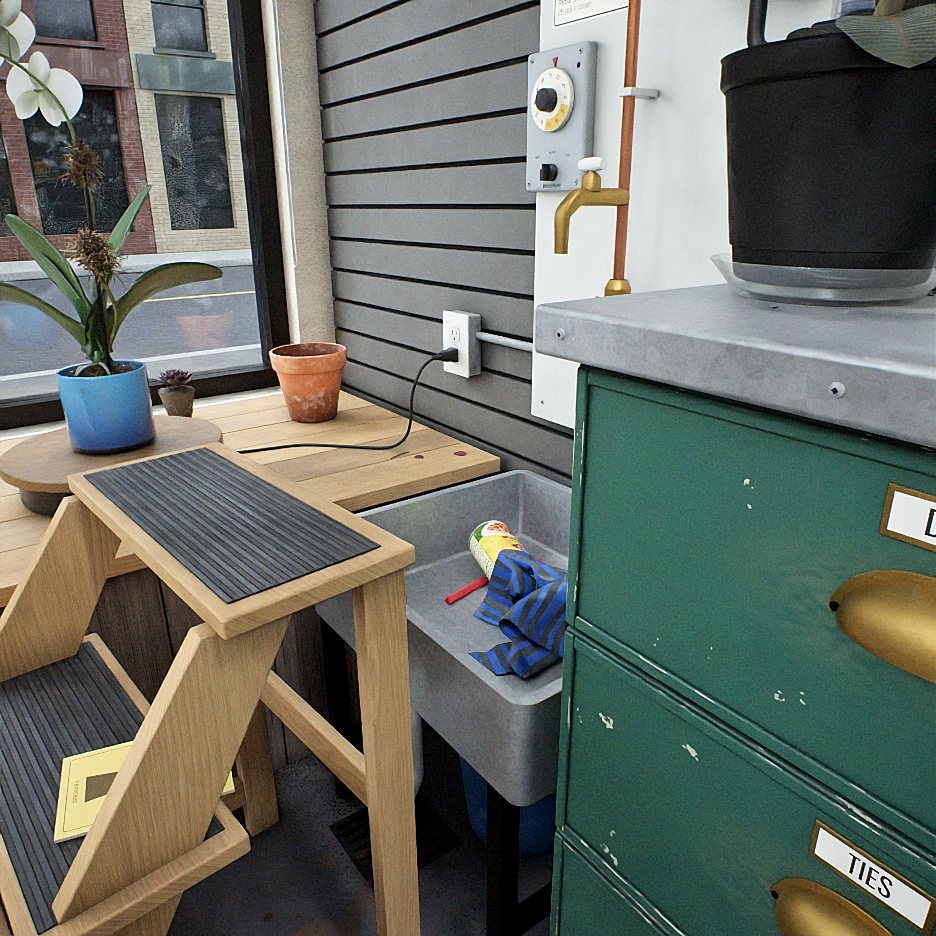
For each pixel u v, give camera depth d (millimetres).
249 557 660
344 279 1816
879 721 376
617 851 584
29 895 575
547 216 1165
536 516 1308
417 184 1472
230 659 600
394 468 1336
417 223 1501
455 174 1364
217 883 1079
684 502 453
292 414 1621
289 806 1220
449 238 1422
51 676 849
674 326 403
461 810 1211
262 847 1141
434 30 1324
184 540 694
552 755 758
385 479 1284
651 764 529
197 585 616
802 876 438
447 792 1248
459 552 1278
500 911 848
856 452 354
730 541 430
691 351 394
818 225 449
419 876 1091
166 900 594
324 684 1310
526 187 1162
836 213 442
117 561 1008
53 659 874
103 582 892
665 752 514
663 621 489
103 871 568
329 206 1816
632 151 1004
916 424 308
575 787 613
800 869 438
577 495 528
